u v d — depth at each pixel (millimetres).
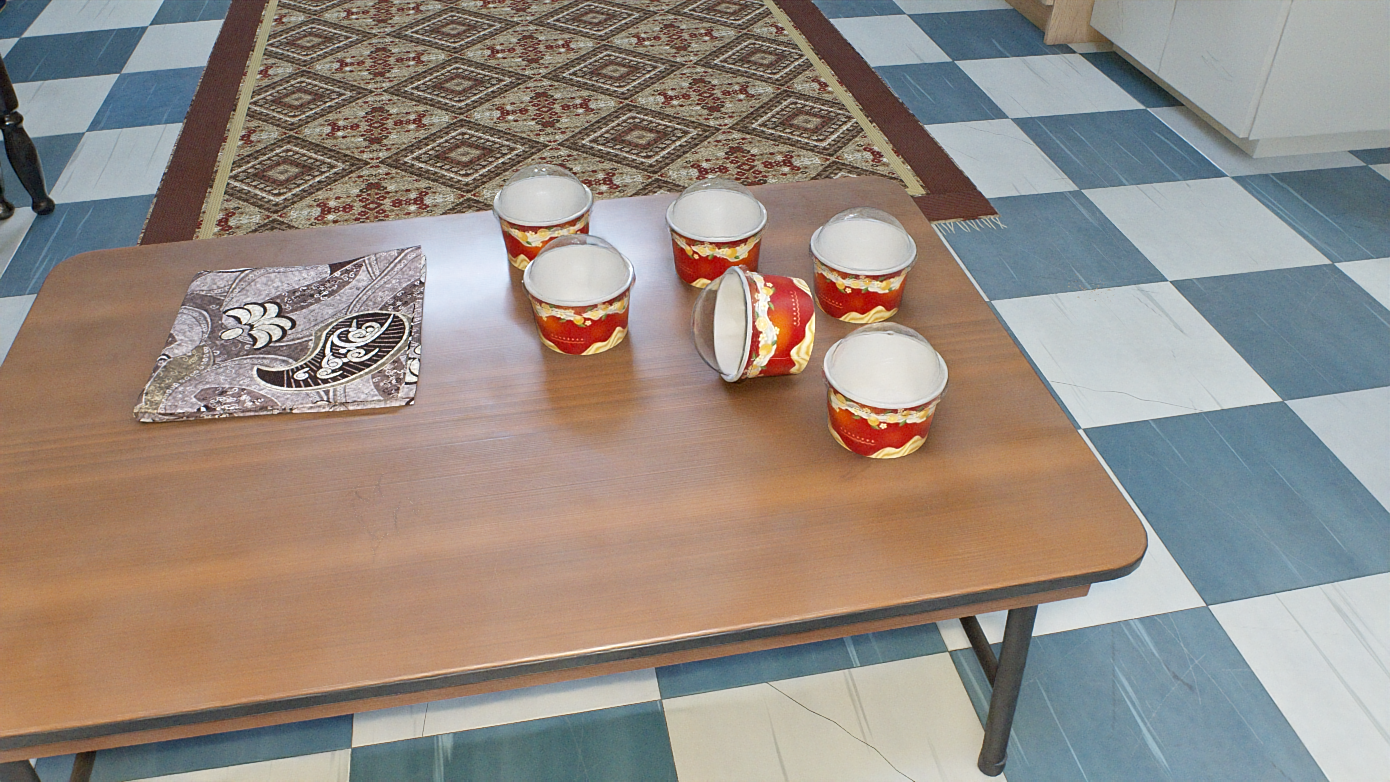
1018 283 1645
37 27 2529
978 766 995
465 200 1837
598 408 891
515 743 1018
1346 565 1194
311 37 2441
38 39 2465
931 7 2610
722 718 1041
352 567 753
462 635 707
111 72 2300
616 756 1008
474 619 718
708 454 847
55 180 1908
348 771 993
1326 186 1905
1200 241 1748
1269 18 1811
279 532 779
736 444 857
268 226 1769
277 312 991
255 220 1784
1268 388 1445
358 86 2219
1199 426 1383
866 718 1041
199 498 806
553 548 769
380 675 682
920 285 1037
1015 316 1576
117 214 1809
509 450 850
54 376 922
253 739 1017
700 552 766
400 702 733
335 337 961
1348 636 1115
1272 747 1012
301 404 885
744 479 825
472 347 956
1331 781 982
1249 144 1993
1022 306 1596
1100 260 1699
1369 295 1627
